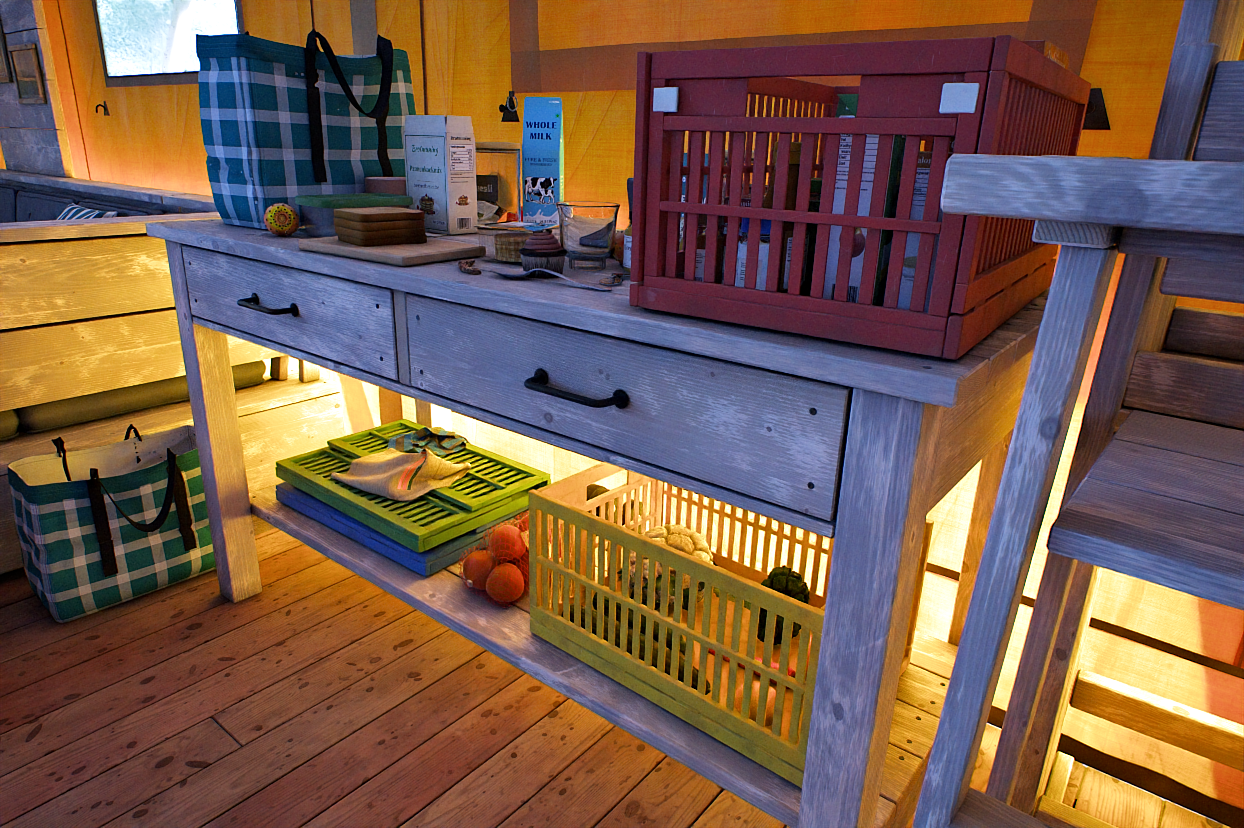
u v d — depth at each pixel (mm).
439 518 1628
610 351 931
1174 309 1135
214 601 1846
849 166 735
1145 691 1297
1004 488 553
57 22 3428
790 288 799
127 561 1793
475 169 1538
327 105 1540
